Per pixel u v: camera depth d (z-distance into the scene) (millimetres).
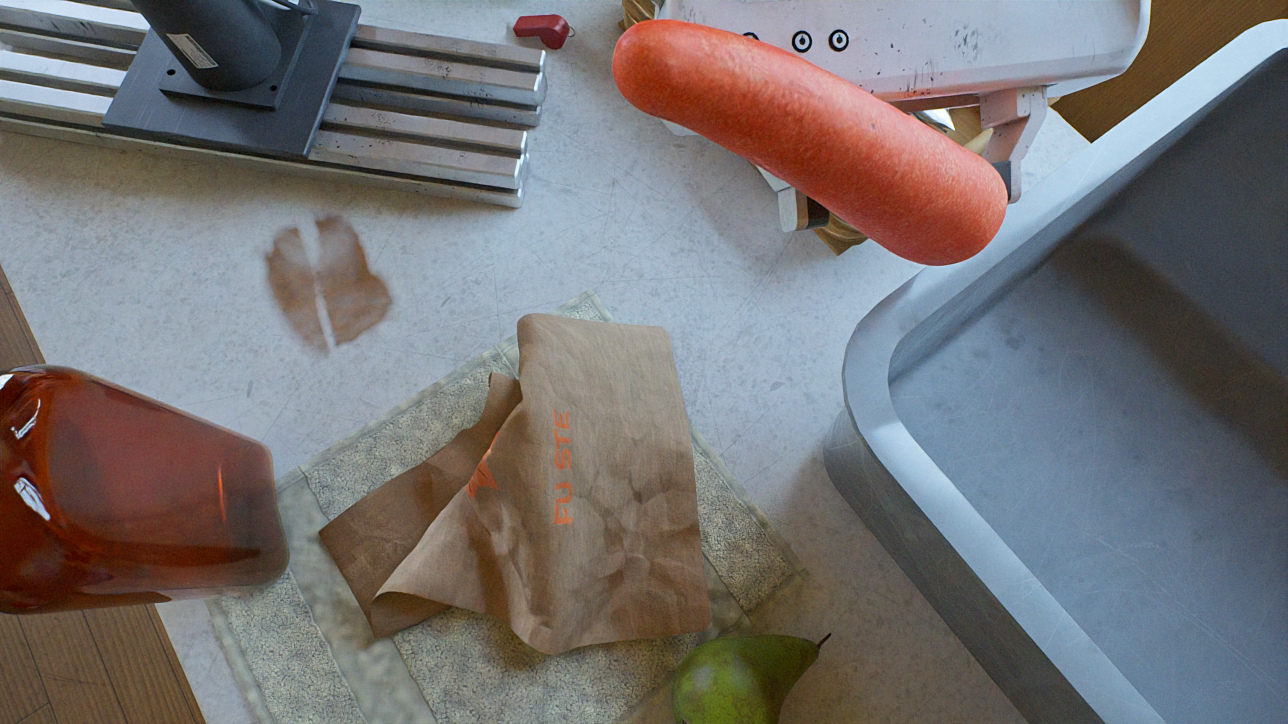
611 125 484
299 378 402
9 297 1181
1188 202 424
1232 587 386
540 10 520
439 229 445
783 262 451
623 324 410
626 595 359
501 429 321
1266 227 400
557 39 495
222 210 441
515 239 445
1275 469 413
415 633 351
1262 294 418
